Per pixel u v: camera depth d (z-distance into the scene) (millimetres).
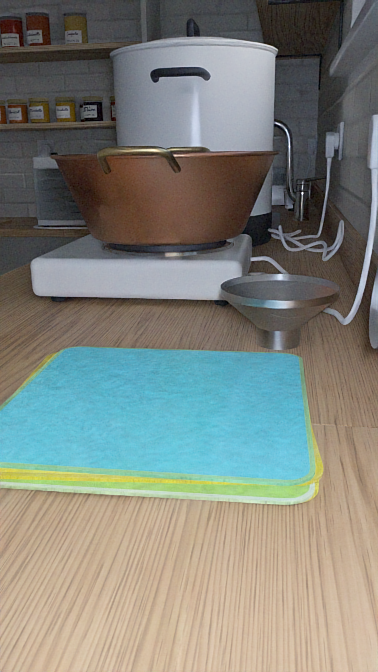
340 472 391
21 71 2554
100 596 286
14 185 2712
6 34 2342
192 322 735
